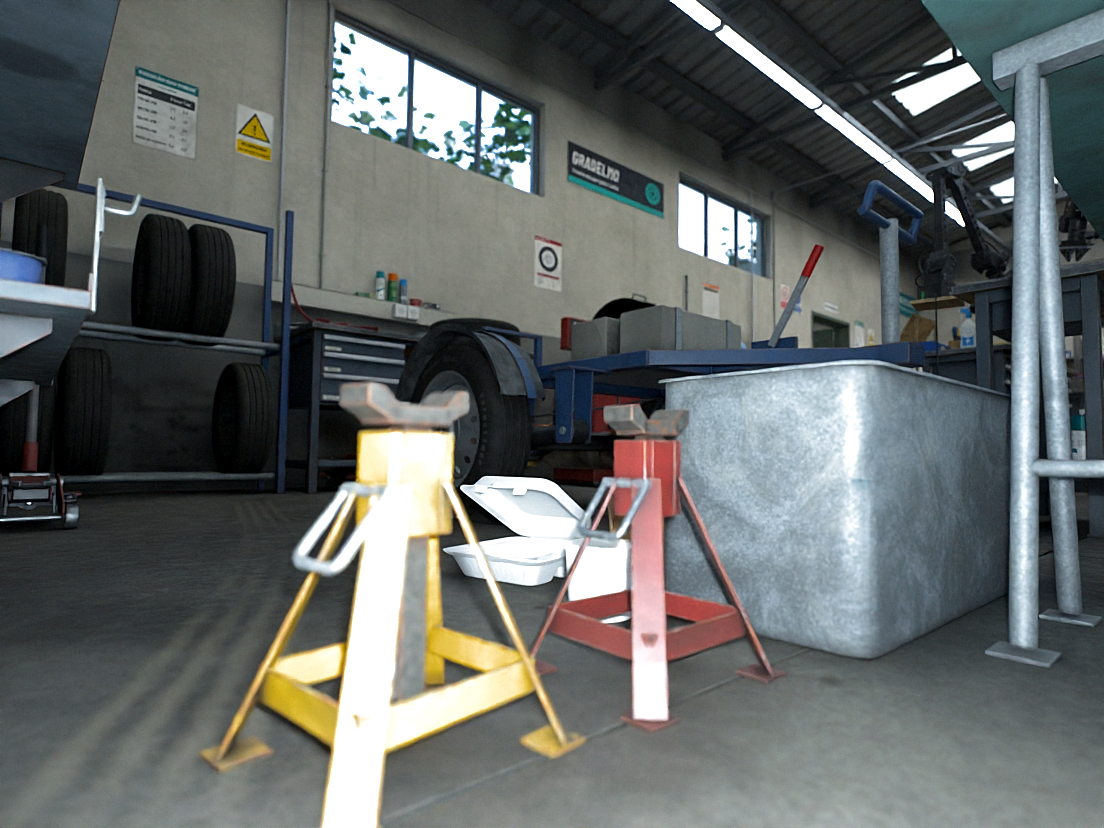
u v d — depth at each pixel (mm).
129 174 3259
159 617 842
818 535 733
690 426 880
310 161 3886
